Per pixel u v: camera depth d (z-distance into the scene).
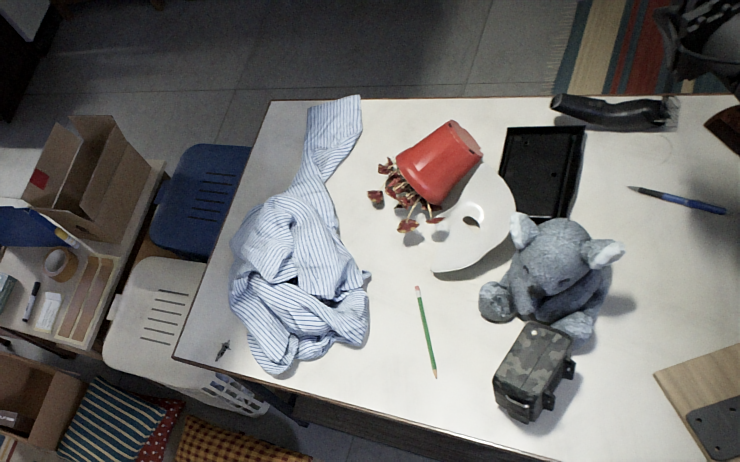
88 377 2.316
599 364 0.890
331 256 1.050
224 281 1.257
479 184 1.010
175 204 1.699
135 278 1.672
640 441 0.835
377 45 2.209
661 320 0.872
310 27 2.393
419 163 1.013
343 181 1.204
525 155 1.024
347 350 1.080
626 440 0.843
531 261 0.829
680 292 0.873
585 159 0.999
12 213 1.763
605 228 0.949
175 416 2.017
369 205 1.158
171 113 2.600
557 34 1.895
